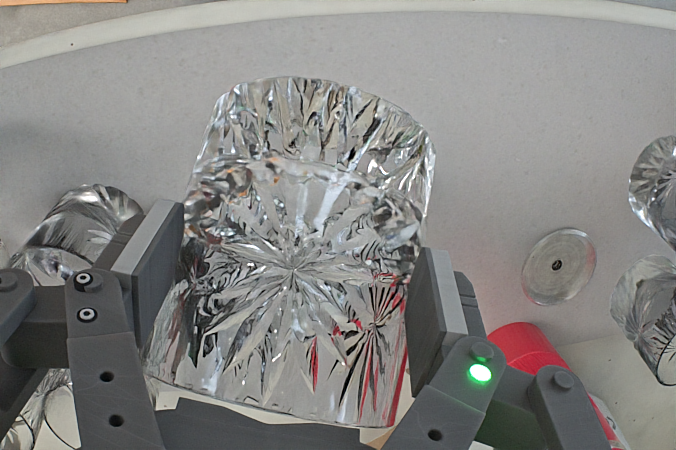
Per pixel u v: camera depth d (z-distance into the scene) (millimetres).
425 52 315
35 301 97
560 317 429
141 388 75
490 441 105
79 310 93
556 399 94
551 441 88
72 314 92
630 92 335
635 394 502
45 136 318
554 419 90
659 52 320
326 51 311
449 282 126
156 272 122
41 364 100
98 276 101
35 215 345
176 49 302
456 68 322
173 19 296
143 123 322
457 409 83
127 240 124
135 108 317
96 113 316
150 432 68
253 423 82
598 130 348
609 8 308
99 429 67
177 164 338
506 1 304
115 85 308
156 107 318
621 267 410
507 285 406
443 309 116
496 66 322
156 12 301
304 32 305
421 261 139
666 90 335
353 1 300
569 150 354
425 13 303
